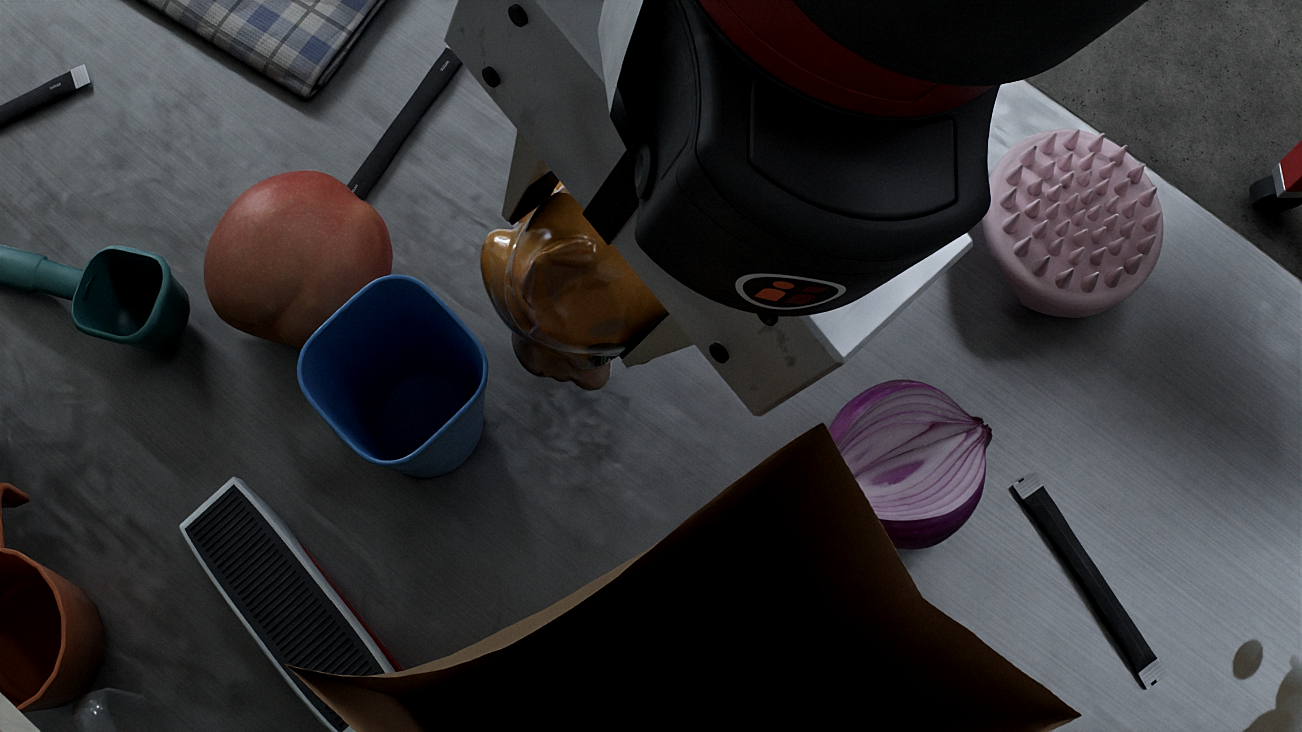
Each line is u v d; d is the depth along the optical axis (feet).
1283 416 2.106
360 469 2.064
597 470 2.070
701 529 1.553
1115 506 2.065
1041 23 0.736
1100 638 2.012
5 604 1.983
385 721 1.323
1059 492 2.070
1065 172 2.029
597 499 2.059
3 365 2.096
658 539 2.044
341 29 2.212
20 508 2.036
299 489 2.054
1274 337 2.141
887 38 0.768
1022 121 2.230
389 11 2.266
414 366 2.067
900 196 0.884
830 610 1.622
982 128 0.922
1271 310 2.153
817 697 1.983
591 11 1.130
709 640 2.003
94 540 2.026
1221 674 1.998
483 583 2.023
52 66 2.236
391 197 2.179
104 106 2.216
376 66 2.239
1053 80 5.501
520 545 2.039
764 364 1.207
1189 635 2.014
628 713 1.974
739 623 2.010
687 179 0.887
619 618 2.010
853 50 0.790
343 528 2.040
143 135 2.203
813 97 0.878
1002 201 2.018
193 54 2.242
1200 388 2.116
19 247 2.149
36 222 2.161
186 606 2.004
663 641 2.002
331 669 1.798
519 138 1.434
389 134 2.183
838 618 1.618
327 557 2.028
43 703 1.826
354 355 1.906
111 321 2.084
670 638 2.003
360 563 2.027
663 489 2.064
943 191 0.896
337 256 1.917
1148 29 5.576
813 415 2.097
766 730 1.970
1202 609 2.024
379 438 2.062
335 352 1.852
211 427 2.077
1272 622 2.019
